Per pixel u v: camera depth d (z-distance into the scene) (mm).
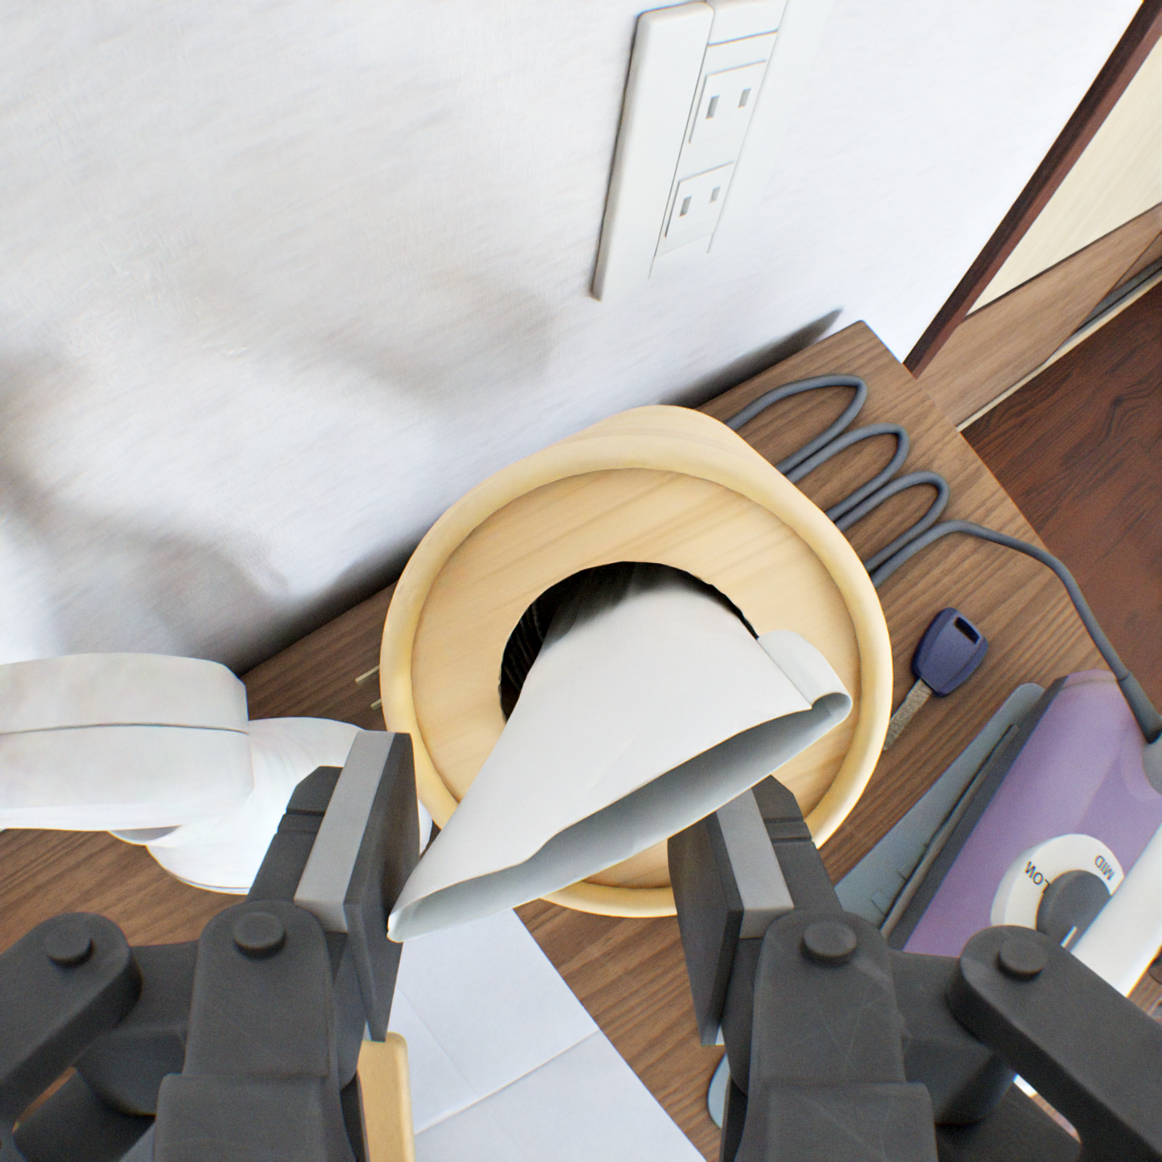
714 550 115
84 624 251
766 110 229
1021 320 899
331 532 318
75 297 146
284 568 318
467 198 203
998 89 308
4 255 124
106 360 168
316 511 297
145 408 191
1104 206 666
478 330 262
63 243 132
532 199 219
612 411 388
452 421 304
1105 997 57
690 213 260
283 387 224
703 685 90
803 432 413
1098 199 628
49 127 108
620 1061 303
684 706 88
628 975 317
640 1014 311
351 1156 52
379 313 223
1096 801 284
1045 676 380
